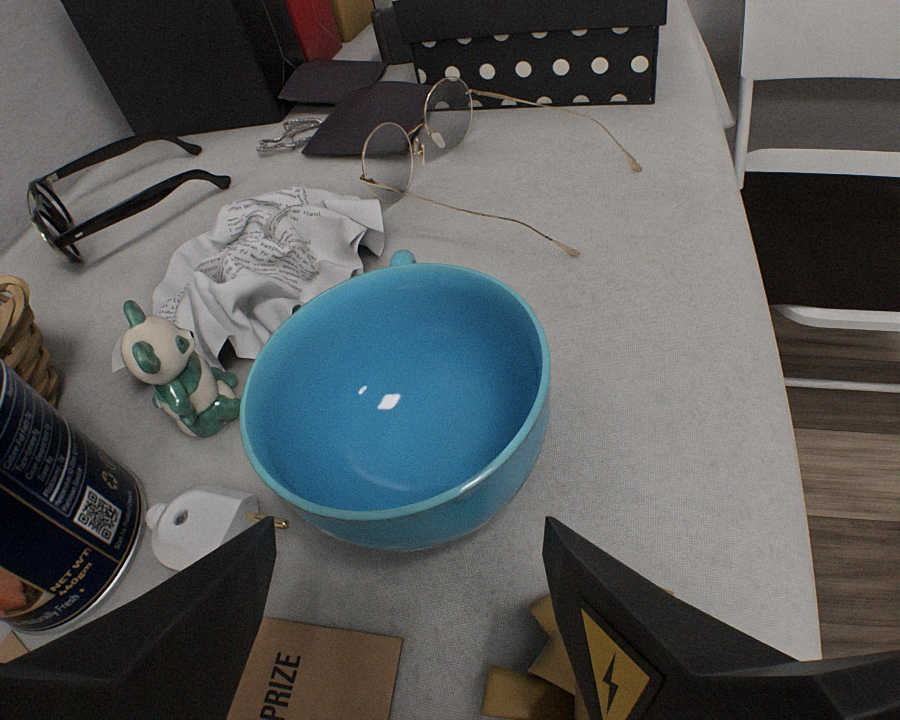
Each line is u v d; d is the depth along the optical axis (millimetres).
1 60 438
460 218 338
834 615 743
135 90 493
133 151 530
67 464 189
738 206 310
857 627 723
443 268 204
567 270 287
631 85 389
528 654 168
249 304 292
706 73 438
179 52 456
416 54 416
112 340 319
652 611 80
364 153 328
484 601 182
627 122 384
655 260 281
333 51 601
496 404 216
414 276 210
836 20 646
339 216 289
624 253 289
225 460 242
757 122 958
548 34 378
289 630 184
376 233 303
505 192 349
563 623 104
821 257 650
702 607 167
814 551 814
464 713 159
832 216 697
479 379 224
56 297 367
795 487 194
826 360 1051
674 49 462
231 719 166
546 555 117
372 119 417
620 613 82
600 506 197
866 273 619
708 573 174
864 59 658
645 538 186
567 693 145
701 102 392
